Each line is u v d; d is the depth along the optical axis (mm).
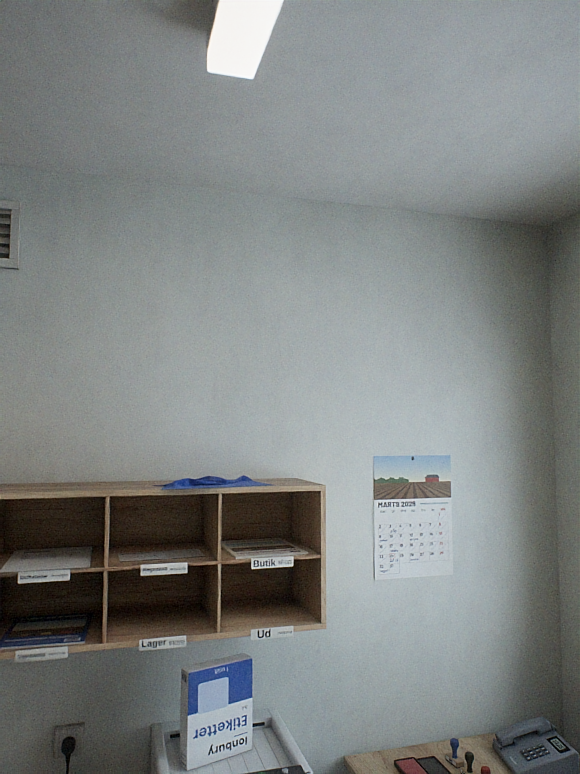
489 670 2159
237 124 1595
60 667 1771
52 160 1804
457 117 1559
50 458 1805
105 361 1869
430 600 2115
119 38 1249
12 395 1788
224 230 2005
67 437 1822
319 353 2067
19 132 1637
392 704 2048
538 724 1986
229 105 1503
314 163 1823
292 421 2022
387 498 2096
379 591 2064
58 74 1374
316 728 1969
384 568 2071
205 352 1958
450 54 1301
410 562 2100
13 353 1797
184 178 1930
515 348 2288
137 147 1722
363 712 2017
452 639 2127
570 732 2194
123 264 1906
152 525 1866
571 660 2196
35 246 1837
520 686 2189
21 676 1740
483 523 2195
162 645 1565
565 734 2217
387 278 2160
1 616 1732
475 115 1549
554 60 1322
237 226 2019
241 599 1926
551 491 2286
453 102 1489
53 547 1783
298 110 1526
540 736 1974
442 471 2163
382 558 2072
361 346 2112
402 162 1816
